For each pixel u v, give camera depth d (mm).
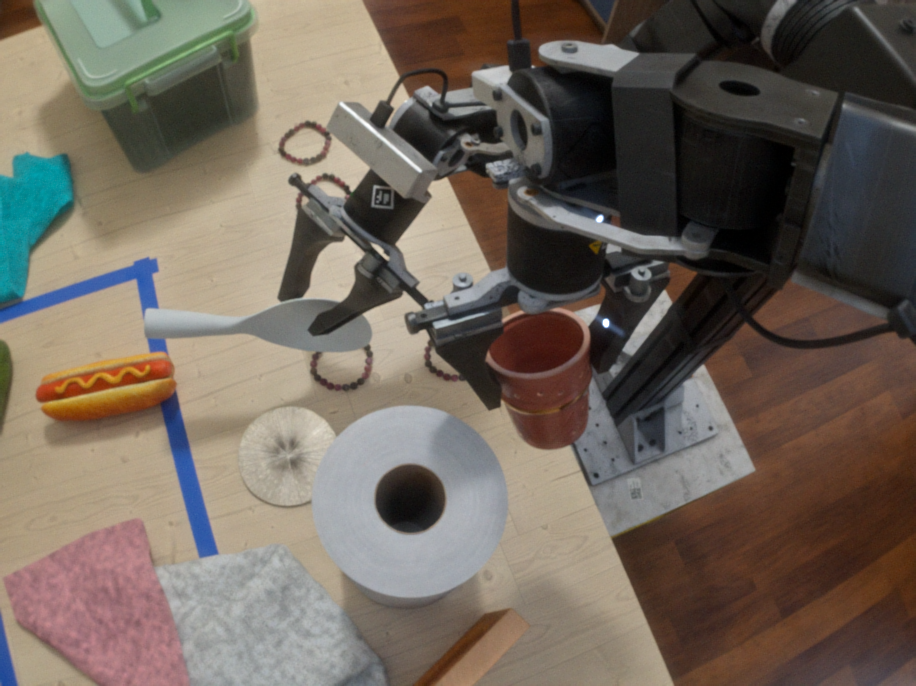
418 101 522
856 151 223
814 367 1668
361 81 866
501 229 1756
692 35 535
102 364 625
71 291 701
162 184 772
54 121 804
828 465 1553
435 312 377
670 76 254
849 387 1653
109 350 677
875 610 1398
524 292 372
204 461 639
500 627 458
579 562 630
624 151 280
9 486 602
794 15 441
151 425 648
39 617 539
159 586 555
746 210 263
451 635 591
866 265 228
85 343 677
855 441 1587
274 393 675
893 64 362
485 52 2041
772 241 282
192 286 718
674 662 1330
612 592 619
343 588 601
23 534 584
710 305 704
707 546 1447
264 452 645
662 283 413
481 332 384
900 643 1362
